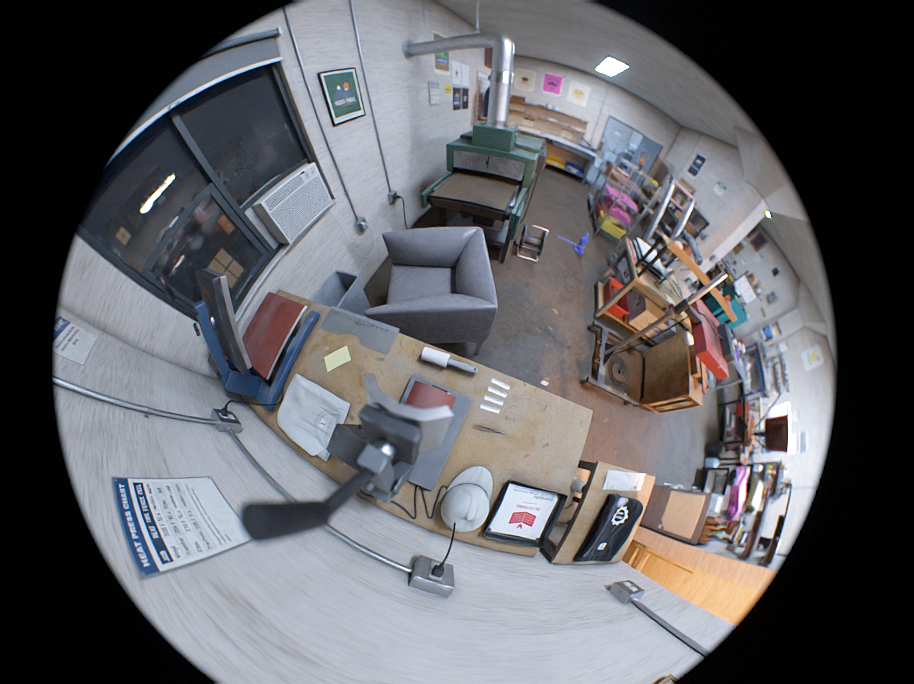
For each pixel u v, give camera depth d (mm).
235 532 162
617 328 1696
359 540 398
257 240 694
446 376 780
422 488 658
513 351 1646
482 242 1093
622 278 1685
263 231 711
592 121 1434
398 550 425
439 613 216
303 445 654
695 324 597
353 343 834
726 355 431
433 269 1330
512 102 1841
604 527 487
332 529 371
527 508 610
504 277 1879
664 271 1024
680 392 936
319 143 589
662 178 1394
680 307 616
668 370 1145
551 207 2353
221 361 510
